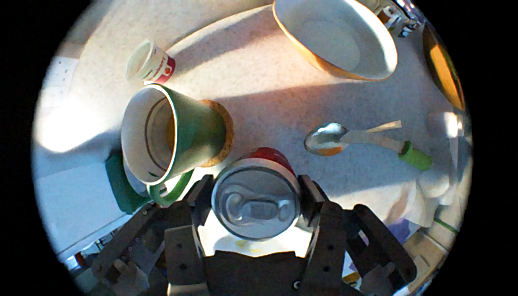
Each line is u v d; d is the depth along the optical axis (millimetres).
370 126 138
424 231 379
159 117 129
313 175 162
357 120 142
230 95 166
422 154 99
